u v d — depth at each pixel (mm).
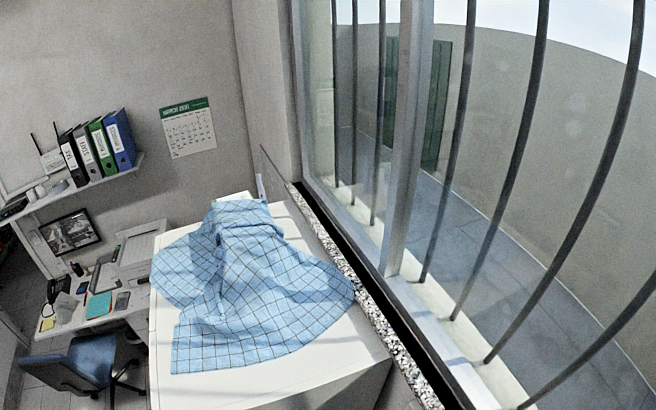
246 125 1677
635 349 1483
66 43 898
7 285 2663
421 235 3067
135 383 1847
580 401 1441
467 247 2884
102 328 2189
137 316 1544
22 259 3107
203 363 494
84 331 1877
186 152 1630
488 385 399
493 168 2949
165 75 1291
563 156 2008
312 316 573
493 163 2924
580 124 1705
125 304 1510
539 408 1508
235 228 640
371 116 5171
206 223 759
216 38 1266
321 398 508
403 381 512
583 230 2000
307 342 527
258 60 922
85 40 948
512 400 370
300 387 460
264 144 1251
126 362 1983
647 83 910
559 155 2048
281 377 475
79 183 1208
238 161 1811
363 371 490
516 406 360
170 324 563
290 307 580
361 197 3699
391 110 4464
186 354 508
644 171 1228
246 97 1419
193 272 680
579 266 2117
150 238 1687
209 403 435
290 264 644
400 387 533
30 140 1105
